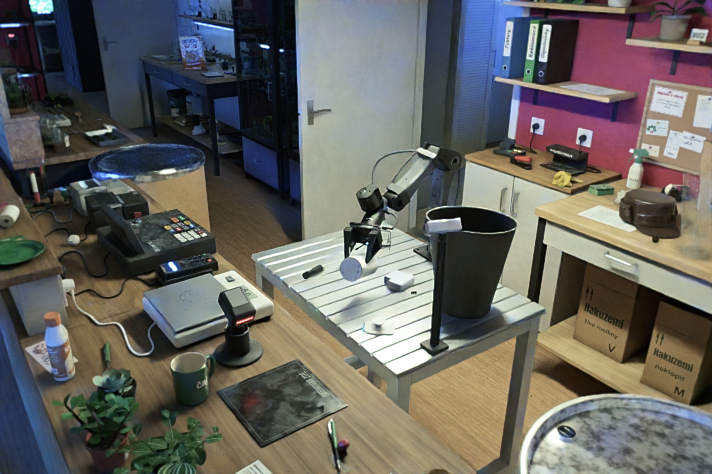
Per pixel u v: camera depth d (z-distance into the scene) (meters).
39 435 2.027
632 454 1.342
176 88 7.467
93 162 3.086
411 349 1.681
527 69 3.036
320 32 3.546
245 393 1.393
